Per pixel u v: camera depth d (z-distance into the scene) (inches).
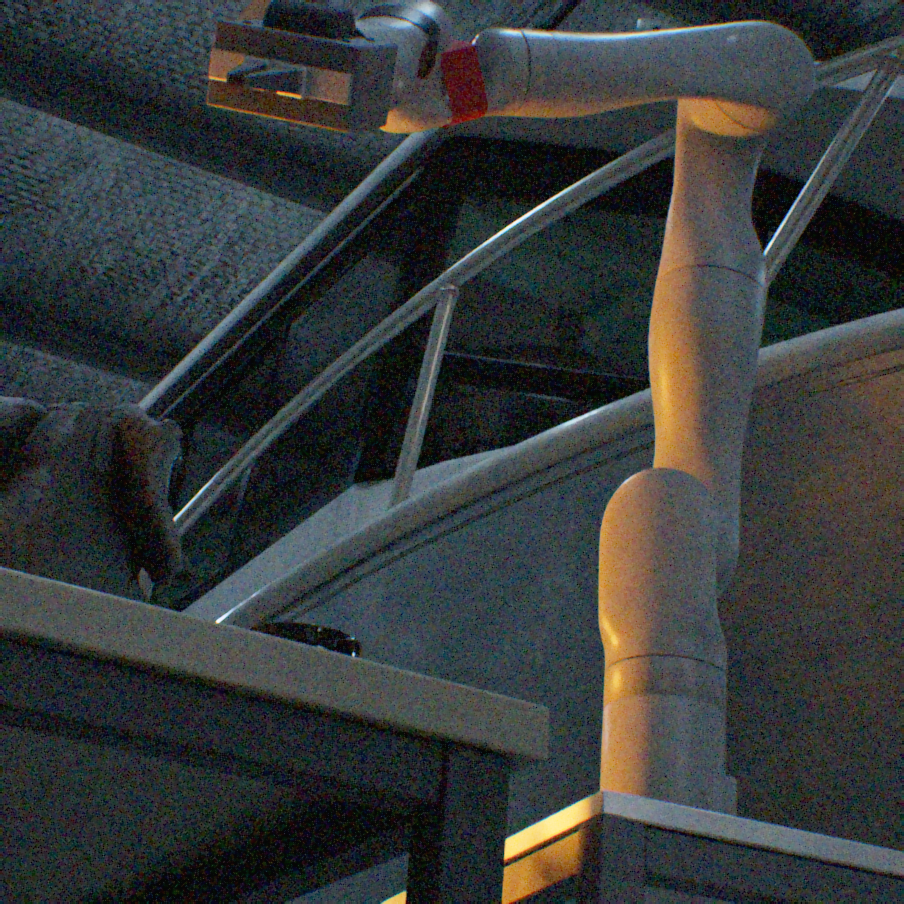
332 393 224.08
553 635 136.07
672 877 49.44
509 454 136.04
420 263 174.79
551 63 65.72
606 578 62.32
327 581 152.91
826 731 125.44
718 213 67.73
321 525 174.90
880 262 185.25
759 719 127.49
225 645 42.33
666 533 61.82
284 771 42.59
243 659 42.43
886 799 124.06
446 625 142.72
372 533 146.27
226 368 213.30
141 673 41.65
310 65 55.35
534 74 65.53
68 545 47.75
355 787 43.25
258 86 53.28
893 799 123.88
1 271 355.62
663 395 66.20
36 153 323.24
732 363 65.35
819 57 285.54
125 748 41.93
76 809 51.61
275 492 249.65
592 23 287.77
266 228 338.26
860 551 123.11
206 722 41.98
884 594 122.81
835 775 125.35
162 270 351.68
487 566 139.83
